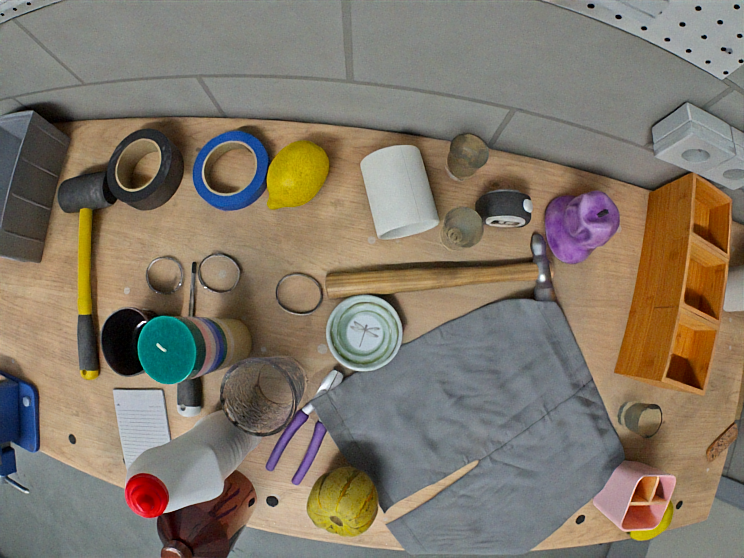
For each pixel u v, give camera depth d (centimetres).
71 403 55.3
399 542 53.1
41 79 44.0
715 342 43.1
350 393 54.8
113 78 46.6
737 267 51.8
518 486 53.8
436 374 55.4
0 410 48.4
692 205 44.9
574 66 34.7
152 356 36.3
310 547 136.4
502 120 50.0
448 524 53.2
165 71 45.7
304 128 58.8
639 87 34.1
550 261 55.1
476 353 55.6
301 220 57.6
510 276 54.6
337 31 36.9
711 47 21.0
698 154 36.9
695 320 43.9
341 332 55.2
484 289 56.6
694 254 47.6
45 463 138.5
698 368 45.1
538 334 55.7
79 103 53.7
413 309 56.4
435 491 54.1
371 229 57.4
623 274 56.7
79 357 53.5
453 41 35.9
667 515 46.3
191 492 33.2
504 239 57.2
